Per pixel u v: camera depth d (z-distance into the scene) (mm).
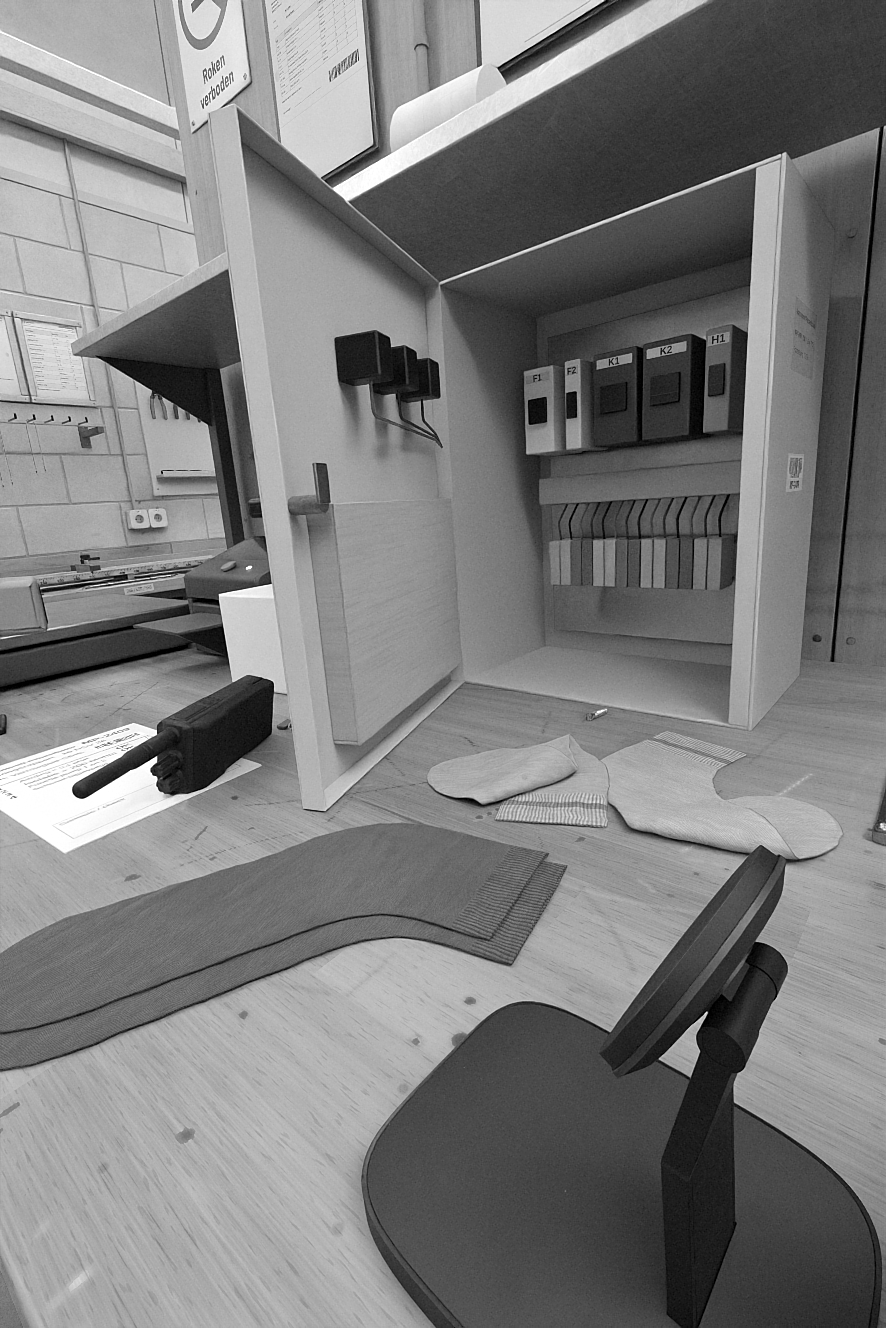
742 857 328
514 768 422
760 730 493
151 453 2807
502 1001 245
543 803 396
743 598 473
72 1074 226
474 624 686
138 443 2776
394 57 855
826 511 652
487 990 251
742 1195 162
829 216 594
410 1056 223
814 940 265
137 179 2654
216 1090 215
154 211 2721
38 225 2403
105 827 407
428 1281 149
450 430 619
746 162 581
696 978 106
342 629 419
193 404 1220
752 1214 158
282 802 427
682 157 565
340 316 442
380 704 467
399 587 495
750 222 491
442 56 809
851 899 289
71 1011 249
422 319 583
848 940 264
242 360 344
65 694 747
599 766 439
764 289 418
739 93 478
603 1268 149
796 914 282
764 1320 138
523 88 471
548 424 640
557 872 322
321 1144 194
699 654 681
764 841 321
